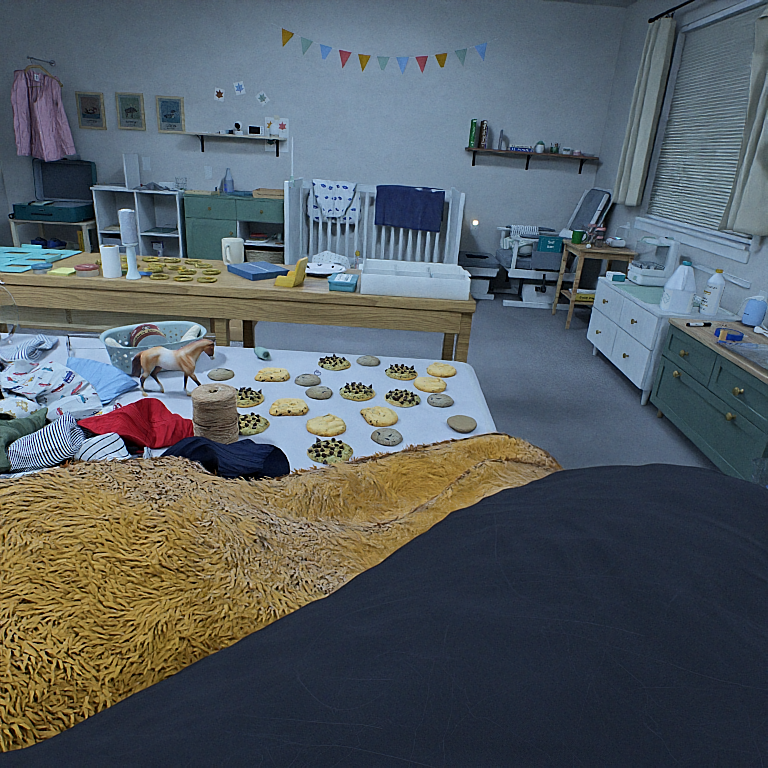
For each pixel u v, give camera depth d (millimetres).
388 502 945
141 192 4850
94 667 483
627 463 2392
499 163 4995
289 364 1638
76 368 1421
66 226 5253
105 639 499
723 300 3013
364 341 3684
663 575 406
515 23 4567
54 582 526
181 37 4633
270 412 1326
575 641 342
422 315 1836
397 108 4831
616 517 474
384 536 822
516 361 3511
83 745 321
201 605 553
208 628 540
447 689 305
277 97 4807
